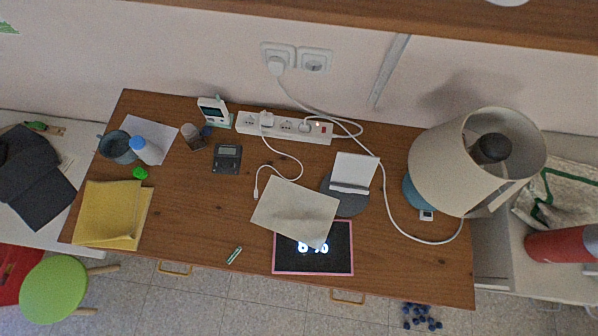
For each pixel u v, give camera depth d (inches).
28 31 29.58
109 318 55.67
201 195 32.33
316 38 24.51
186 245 30.40
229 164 33.17
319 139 33.35
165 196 32.29
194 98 36.89
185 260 29.86
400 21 13.79
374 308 56.37
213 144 34.58
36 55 33.53
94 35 28.58
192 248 30.29
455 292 28.82
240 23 24.24
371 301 56.81
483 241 32.15
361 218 31.45
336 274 29.09
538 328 55.19
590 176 29.53
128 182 32.38
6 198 43.78
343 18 14.10
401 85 28.59
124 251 30.17
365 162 27.00
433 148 23.16
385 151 34.30
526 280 26.33
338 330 55.01
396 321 55.57
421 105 31.21
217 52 28.15
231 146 33.47
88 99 42.38
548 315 55.99
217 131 35.21
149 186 32.70
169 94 37.12
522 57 23.07
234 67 29.96
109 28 27.29
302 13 14.19
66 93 41.63
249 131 34.22
